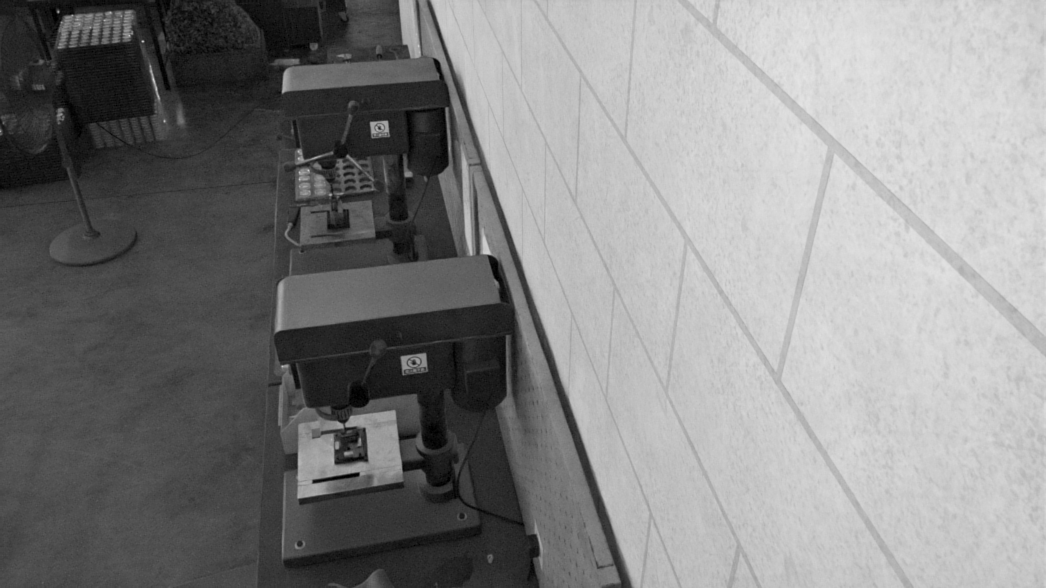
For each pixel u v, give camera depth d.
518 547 1.954
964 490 0.449
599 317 1.184
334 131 2.430
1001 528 0.424
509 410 2.013
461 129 2.267
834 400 0.572
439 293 1.675
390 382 1.739
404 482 2.053
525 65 1.490
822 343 0.579
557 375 1.546
